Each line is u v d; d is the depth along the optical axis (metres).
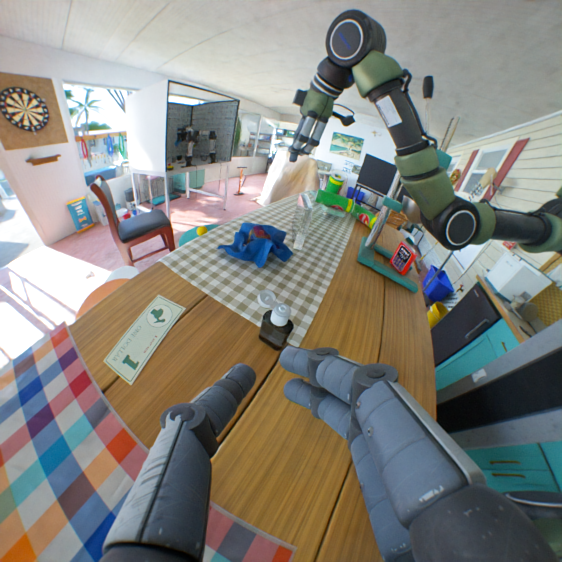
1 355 0.487
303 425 0.186
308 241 0.531
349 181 5.204
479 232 0.193
